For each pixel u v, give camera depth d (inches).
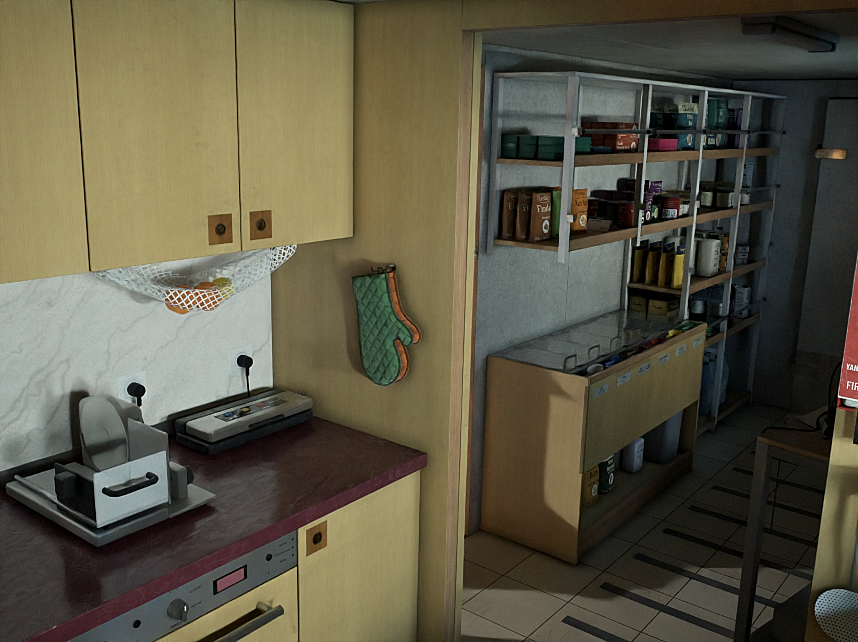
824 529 64.31
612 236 137.78
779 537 146.50
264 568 73.21
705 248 183.93
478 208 131.78
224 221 76.14
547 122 143.28
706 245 183.68
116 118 66.32
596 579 131.68
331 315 94.03
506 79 131.68
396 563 88.60
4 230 60.85
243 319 97.15
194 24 70.50
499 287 139.64
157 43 68.09
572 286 159.74
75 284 80.20
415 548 90.92
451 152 80.17
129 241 68.94
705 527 149.51
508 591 127.76
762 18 85.68
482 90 127.76
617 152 147.79
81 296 80.88
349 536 81.75
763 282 208.16
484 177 131.21
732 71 177.86
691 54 137.12
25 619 57.90
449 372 84.79
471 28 76.52
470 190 82.63
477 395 139.59
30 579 62.84
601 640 116.20
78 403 82.42
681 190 186.75
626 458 163.23
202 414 90.11
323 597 80.14
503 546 141.21
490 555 138.20
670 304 173.82
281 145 80.02
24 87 60.36
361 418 93.76
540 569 134.24
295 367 99.26
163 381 89.83
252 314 98.10
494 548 140.49
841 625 64.40
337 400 95.70
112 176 66.84
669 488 165.17
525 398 136.34
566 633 117.61
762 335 214.15
